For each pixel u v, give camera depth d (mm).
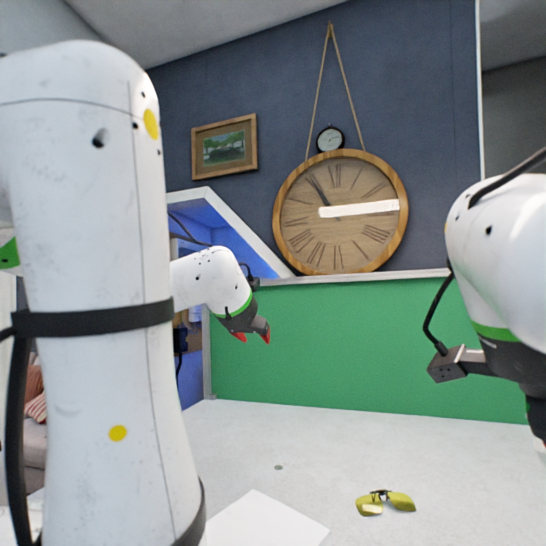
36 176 191
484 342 330
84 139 193
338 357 1376
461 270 278
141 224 217
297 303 1445
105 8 1531
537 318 166
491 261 197
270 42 1646
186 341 2113
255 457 956
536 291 163
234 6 1530
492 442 1006
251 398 1515
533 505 702
